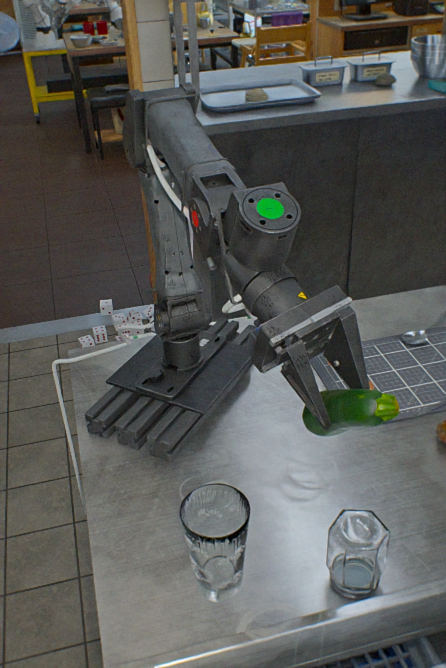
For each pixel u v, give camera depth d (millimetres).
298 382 684
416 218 2520
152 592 813
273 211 639
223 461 997
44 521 2012
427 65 2439
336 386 1131
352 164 2353
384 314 1321
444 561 833
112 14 5480
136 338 1286
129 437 1015
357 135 2300
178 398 1052
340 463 983
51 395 2526
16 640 1690
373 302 1361
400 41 4091
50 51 5387
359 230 2484
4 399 2518
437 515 895
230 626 771
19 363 2711
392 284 2657
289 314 658
